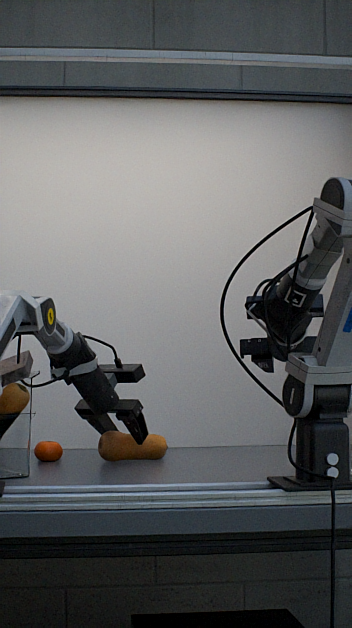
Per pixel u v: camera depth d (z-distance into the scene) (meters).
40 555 1.483
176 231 2.393
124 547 1.504
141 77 2.514
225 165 2.408
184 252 2.394
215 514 1.503
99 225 2.373
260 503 1.523
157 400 2.381
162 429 2.382
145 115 2.389
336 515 1.523
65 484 1.768
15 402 1.827
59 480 1.819
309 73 2.563
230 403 2.400
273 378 2.413
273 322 1.661
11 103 2.354
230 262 2.406
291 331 1.652
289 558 2.538
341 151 2.440
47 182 2.361
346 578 2.553
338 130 2.440
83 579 2.479
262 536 1.520
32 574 2.465
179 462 2.088
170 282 2.389
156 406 2.381
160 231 2.388
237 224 2.409
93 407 2.055
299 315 1.649
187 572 2.508
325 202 1.491
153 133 2.390
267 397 2.410
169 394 2.385
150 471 1.945
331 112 2.439
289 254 2.422
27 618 2.462
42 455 2.097
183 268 2.393
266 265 2.415
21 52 2.090
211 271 2.400
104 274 2.372
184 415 2.388
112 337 2.372
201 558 2.512
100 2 2.506
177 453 2.257
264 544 1.522
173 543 1.512
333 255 1.573
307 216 2.428
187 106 2.400
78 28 2.499
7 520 1.469
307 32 2.564
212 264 2.401
